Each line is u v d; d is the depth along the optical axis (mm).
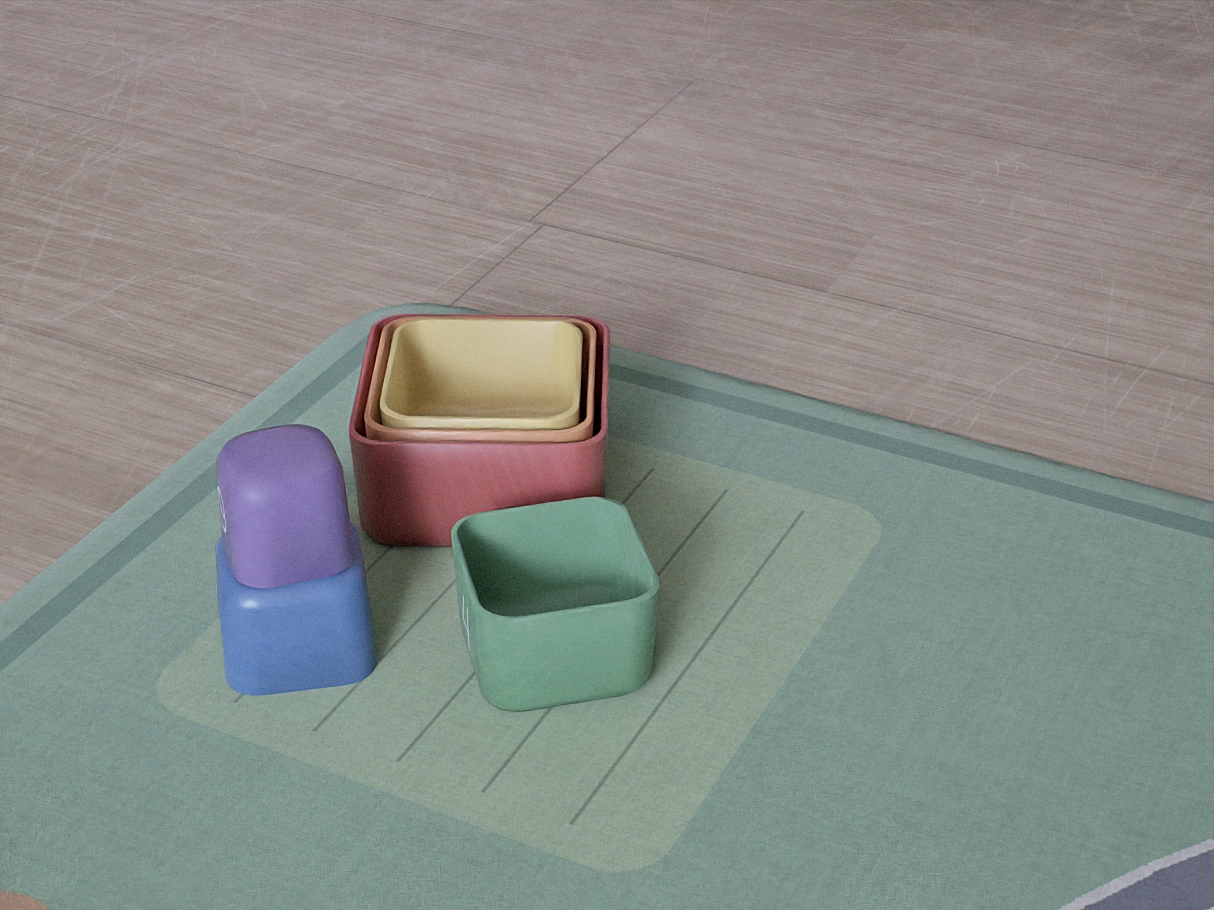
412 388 805
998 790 652
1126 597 735
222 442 821
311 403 843
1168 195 1011
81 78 1129
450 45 1168
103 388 861
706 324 906
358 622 684
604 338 790
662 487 793
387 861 626
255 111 1093
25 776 657
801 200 1006
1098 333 899
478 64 1146
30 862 625
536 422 735
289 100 1105
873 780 656
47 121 1082
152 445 825
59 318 909
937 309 917
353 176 1028
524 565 718
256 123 1080
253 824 639
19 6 1217
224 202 1004
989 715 682
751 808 645
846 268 949
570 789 652
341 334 893
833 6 1218
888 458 810
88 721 679
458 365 803
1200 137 1067
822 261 954
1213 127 1077
